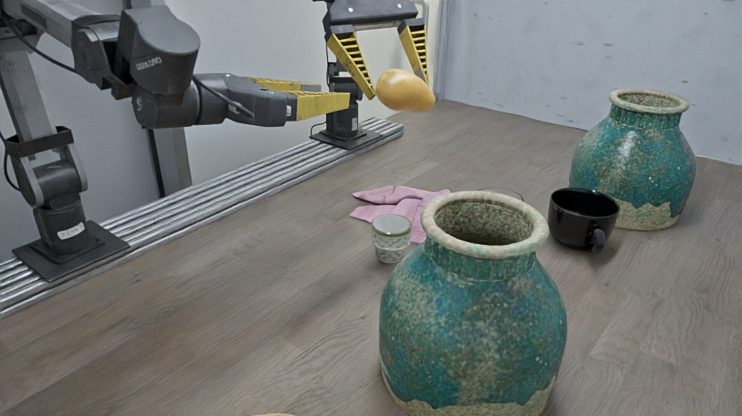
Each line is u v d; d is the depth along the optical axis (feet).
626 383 2.307
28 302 2.711
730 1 4.093
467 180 4.115
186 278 2.954
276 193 3.887
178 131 4.448
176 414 2.139
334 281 2.943
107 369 2.350
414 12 2.717
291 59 5.165
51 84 3.976
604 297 2.839
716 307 2.773
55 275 2.762
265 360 2.408
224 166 4.942
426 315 1.946
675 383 2.309
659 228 3.468
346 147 4.370
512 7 5.172
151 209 3.446
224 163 4.932
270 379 2.309
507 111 5.599
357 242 3.304
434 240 1.906
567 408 2.185
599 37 4.790
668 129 3.309
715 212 3.695
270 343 2.506
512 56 5.349
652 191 3.314
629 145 3.336
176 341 2.511
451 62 5.803
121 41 1.744
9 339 2.510
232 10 4.496
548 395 2.154
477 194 2.179
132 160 4.665
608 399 2.228
